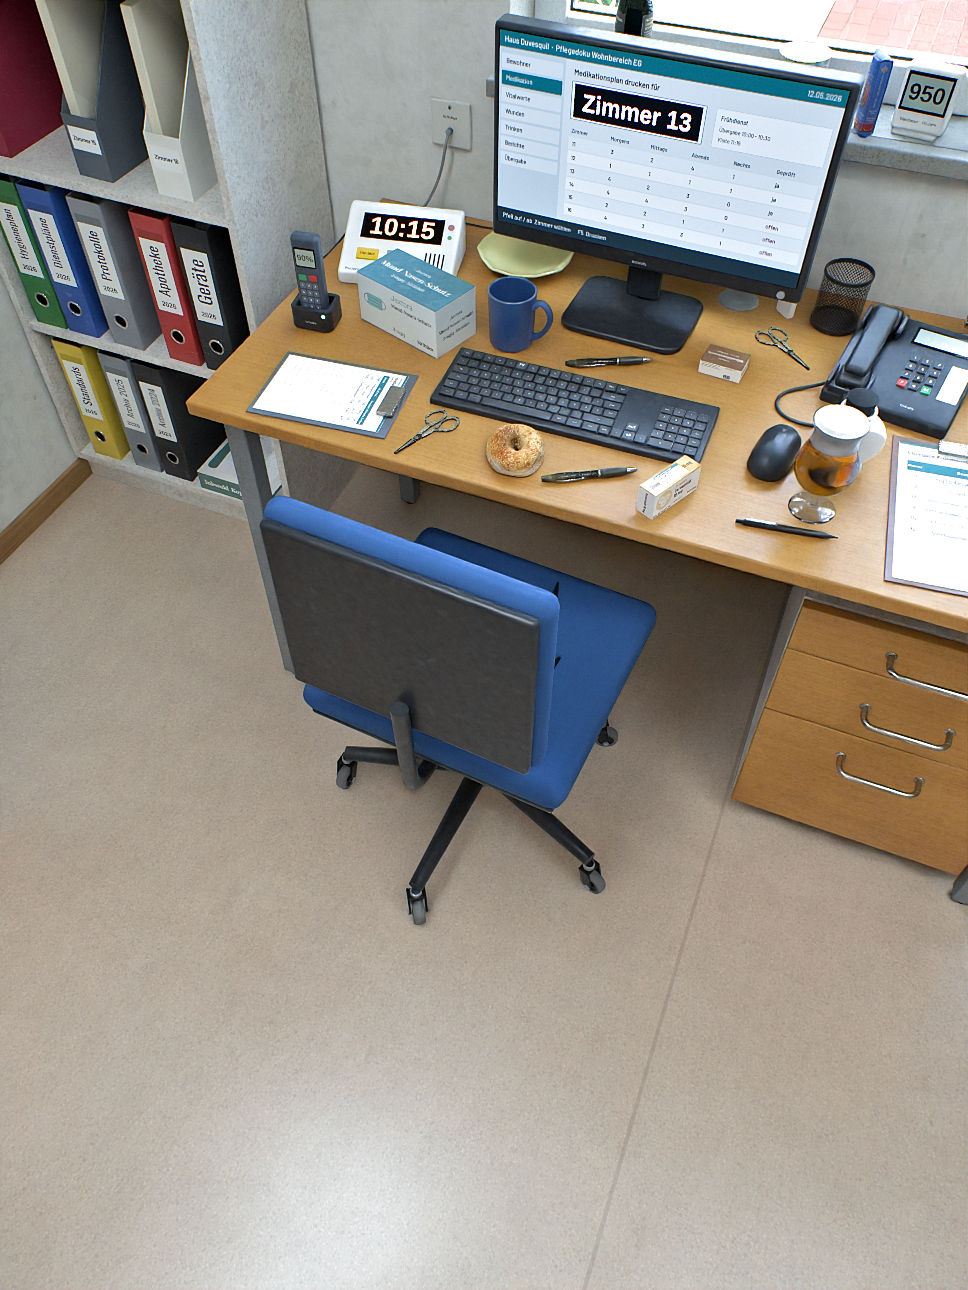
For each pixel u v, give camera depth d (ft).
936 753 5.322
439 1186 5.132
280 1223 5.028
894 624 4.860
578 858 5.950
